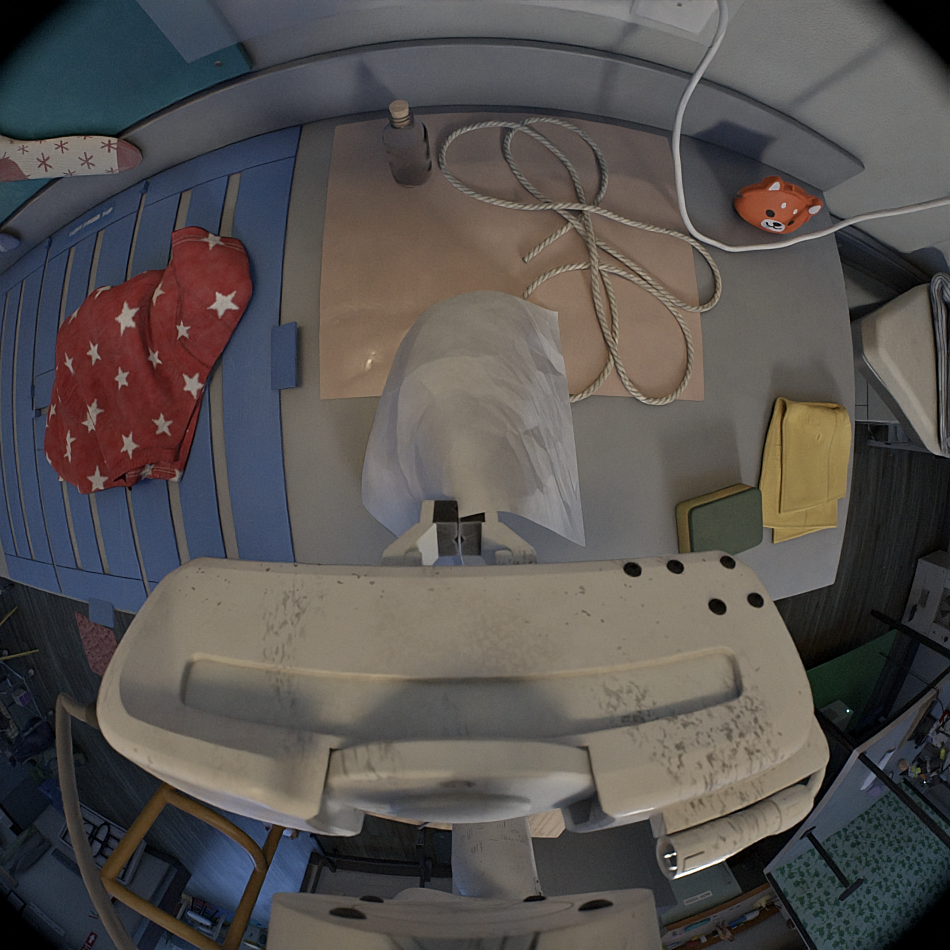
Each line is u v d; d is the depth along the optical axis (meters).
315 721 0.069
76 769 1.563
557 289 0.319
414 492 0.246
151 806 0.951
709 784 0.053
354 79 0.228
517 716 0.073
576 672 0.080
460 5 0.156
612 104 0.264
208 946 0.482
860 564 1.381
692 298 0.322
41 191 0.183
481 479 0.155
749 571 0.102
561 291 0.319
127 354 0.264
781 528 0.356
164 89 0.157
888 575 1.412
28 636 1.341
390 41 0.194
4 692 1.023
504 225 0.308
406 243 0.309
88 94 0.105
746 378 0.336
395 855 1.586
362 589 0.100
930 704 0.626
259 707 0.070
